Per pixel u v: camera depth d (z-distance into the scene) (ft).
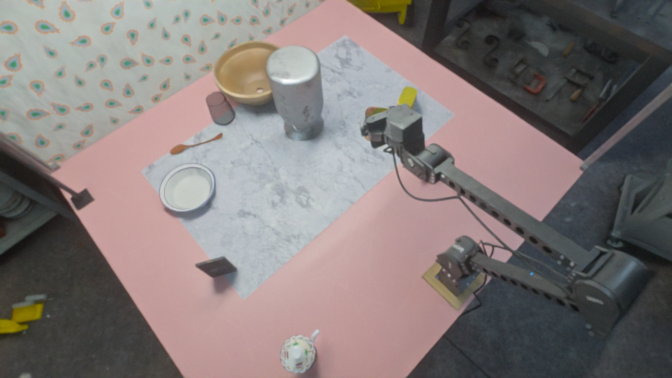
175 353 3.245
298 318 3.376
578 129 6.389
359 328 3.332
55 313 5.664
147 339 5.482
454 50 7.303
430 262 3.611
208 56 4.622
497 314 5.615
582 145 6.304
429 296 3.460
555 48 7.310
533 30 7.556
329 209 3.877
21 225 5.782
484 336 5.471
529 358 5.330
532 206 3.884
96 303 5.730
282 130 4.358
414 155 2.733
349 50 4.970
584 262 1.906
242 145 4.262
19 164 6.307
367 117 3.081
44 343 5.465
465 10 7.857
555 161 4.141
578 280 1.880
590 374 5.229
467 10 7.857
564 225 6.283
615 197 6.523
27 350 5.422
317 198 3.938
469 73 7.036
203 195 3.921
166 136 4.335
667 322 5.546
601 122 5.780
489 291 5.776
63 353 5.400
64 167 4.145
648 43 4.576
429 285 3.507
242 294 3.474
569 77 6.851
